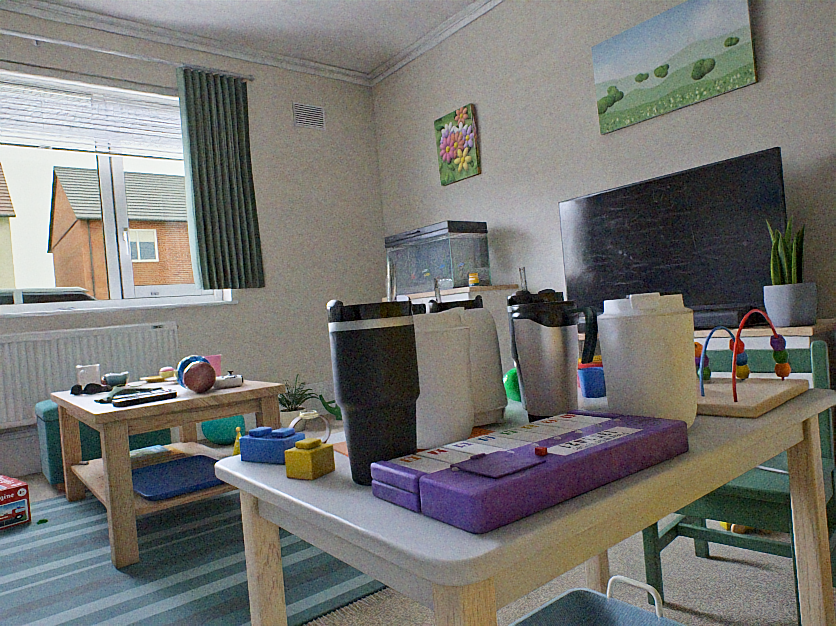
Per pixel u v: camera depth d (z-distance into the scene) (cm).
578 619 99.4
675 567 131.8
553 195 308.5
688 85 245.3
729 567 129.6
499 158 336.7
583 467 49.9
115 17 317.1
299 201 388.8
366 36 364.6
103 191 328.7
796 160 219.3
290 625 120.1
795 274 184.7
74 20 309.9
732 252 217.0
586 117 289.4
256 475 66.0
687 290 231.4
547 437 59.2
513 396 98.9
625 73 266.8
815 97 213.1
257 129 372.9
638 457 54.7
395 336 57.1
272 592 73.1
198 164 340.1
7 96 294.9
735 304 217.5
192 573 150.3
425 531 44.7
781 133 222.6
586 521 46.5
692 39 242.1
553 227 310.0
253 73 373.2
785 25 219.0
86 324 307.3
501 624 114.5
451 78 363.4
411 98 395.6
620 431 58.0
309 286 390.1
